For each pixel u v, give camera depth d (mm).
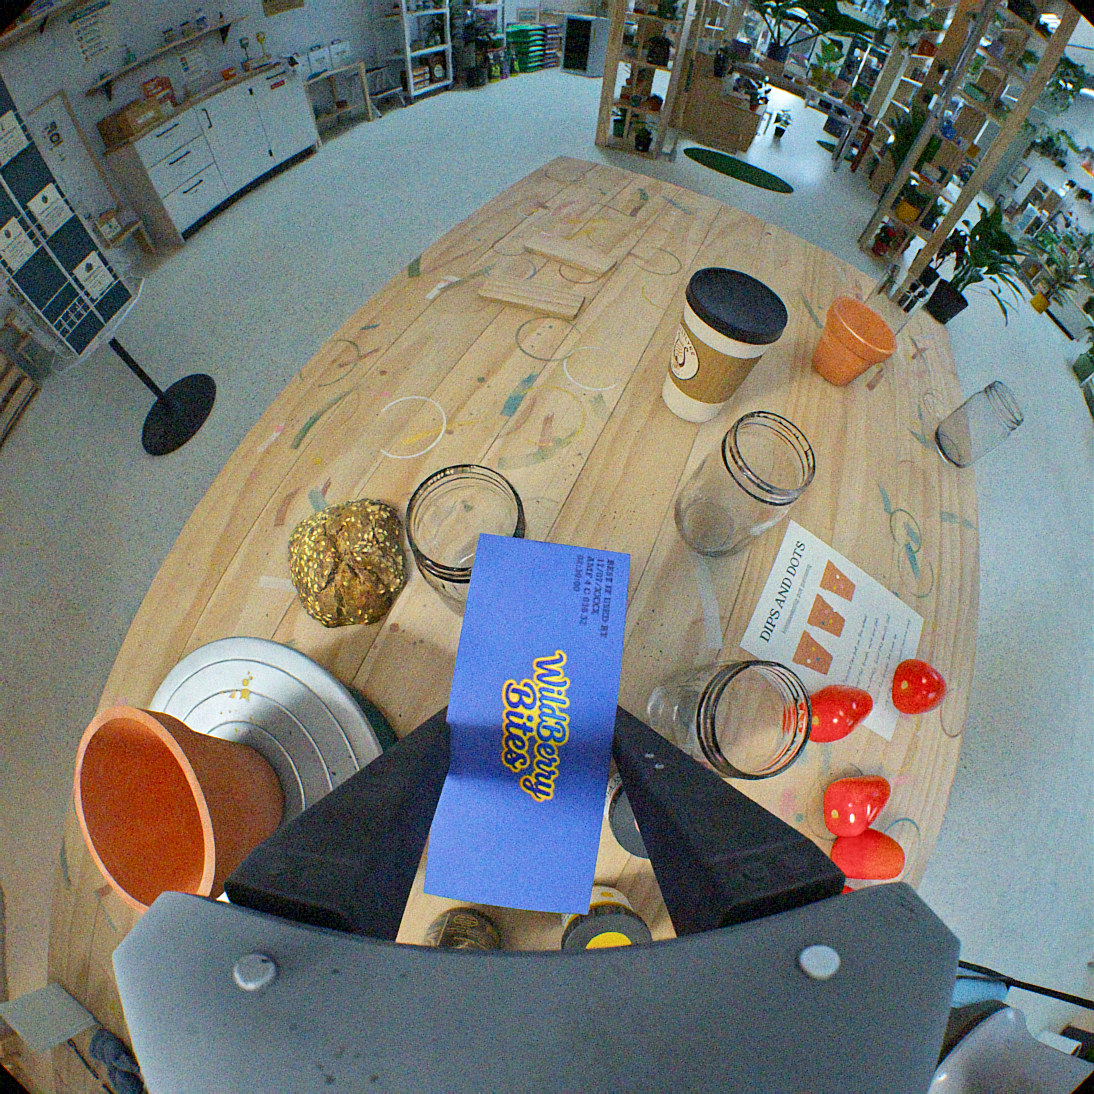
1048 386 1938
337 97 2280
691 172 2182
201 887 105
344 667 336
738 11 2557
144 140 1030
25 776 734
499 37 2737
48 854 645
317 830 68
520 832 132
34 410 1315
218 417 1299
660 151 2184
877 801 268
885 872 225
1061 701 1065
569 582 164
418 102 2720
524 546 168
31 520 1098
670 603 371
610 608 162
